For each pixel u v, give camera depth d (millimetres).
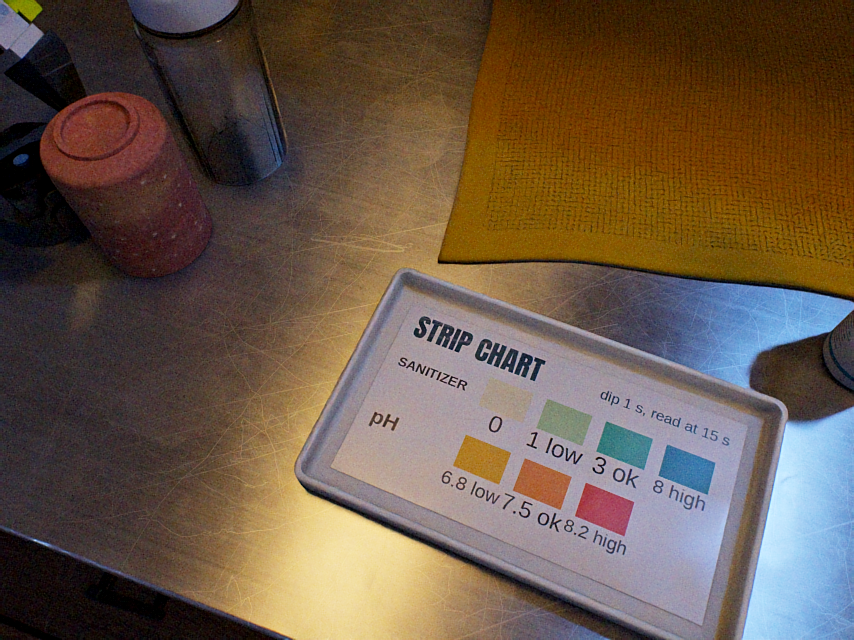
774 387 409
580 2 560
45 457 394
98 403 409
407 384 407
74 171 371
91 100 387
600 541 365
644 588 354
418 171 486
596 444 389
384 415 399
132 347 426
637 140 492
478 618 353
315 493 383
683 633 345
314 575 363
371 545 370
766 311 432
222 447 396
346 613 354
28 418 405
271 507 380
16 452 396
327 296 441
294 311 436
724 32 542
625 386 405
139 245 418
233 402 408
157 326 432
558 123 500
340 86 525
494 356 415
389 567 364
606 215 462
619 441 390
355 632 350
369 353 416
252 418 404
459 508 374
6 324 434
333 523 375
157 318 435
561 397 402
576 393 403
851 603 354
